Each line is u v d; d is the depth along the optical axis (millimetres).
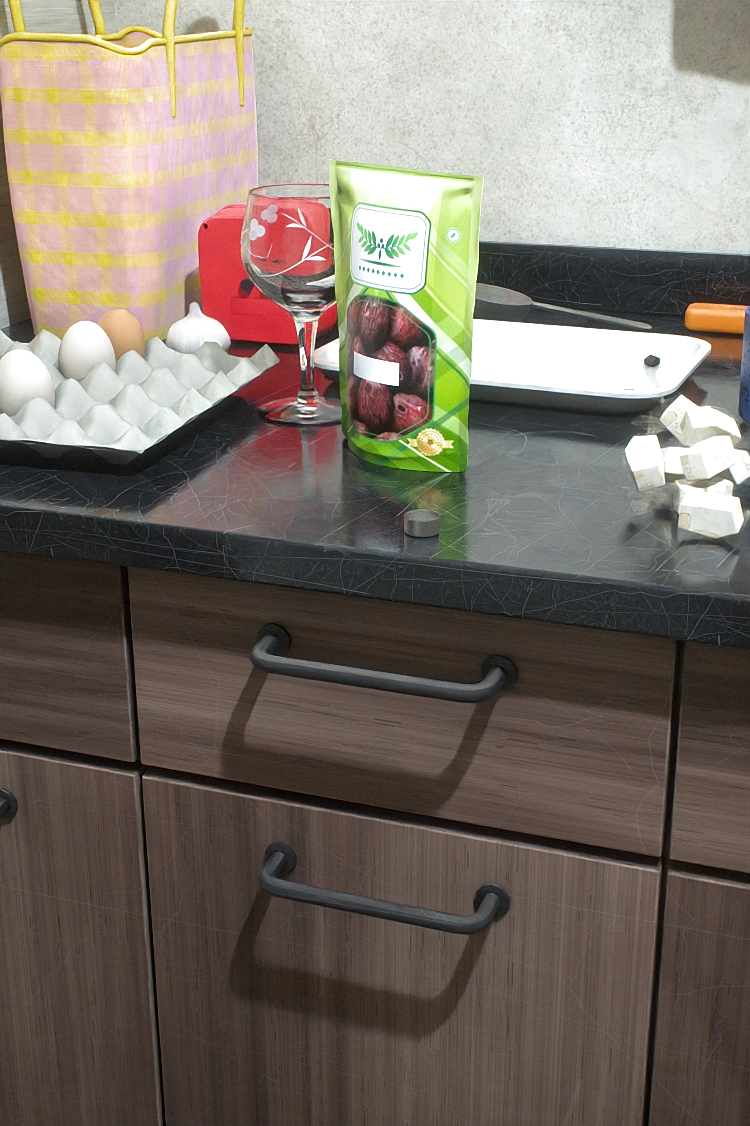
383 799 909
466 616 848
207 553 864
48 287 1312
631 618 788
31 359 1019
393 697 882
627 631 791
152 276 1293
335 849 935
